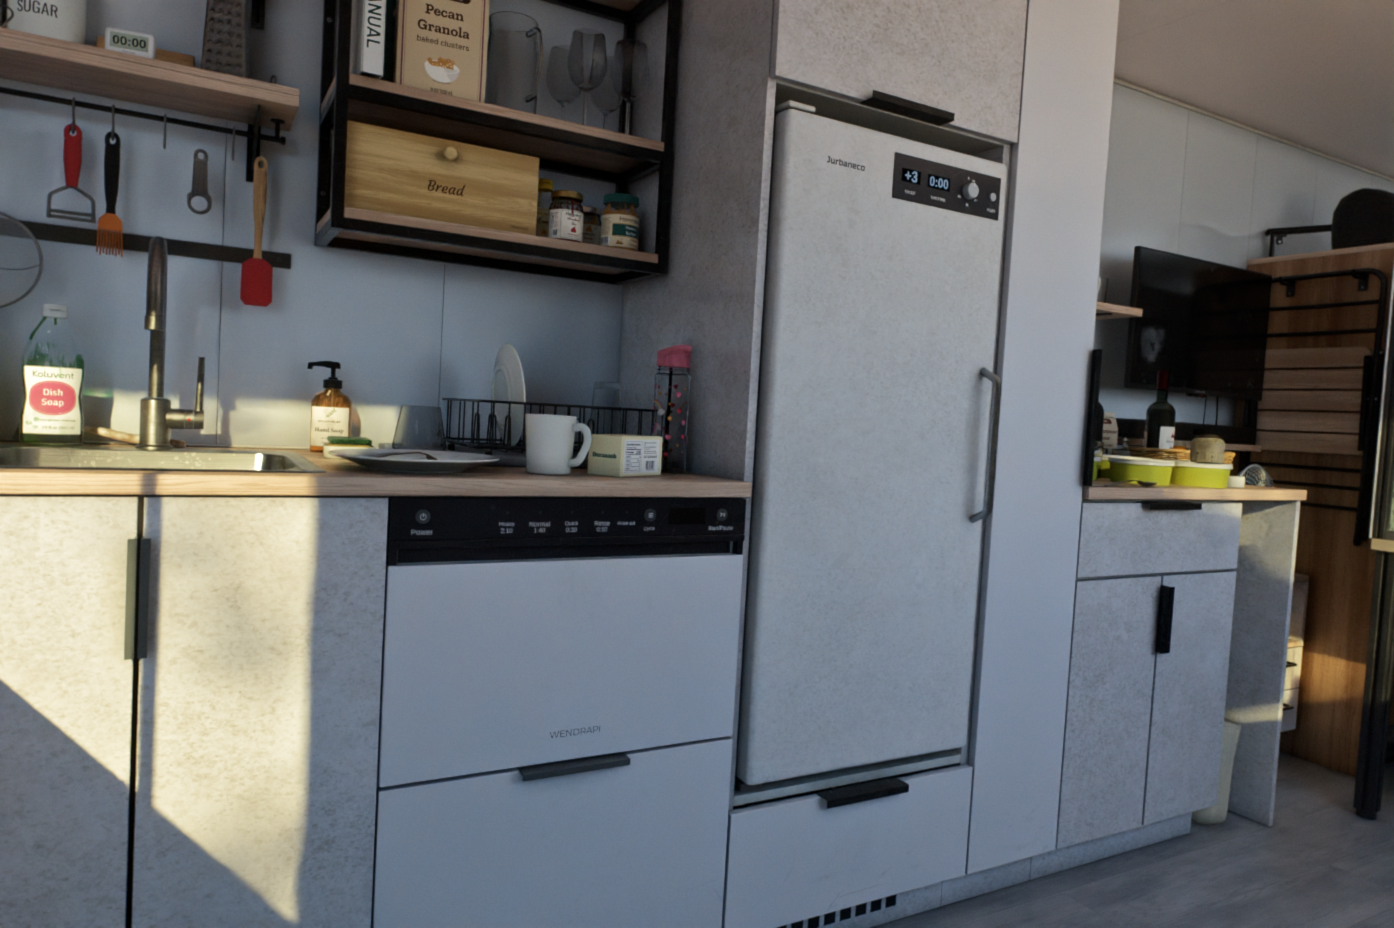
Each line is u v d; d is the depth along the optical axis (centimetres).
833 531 165.6
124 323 159.6
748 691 160.8
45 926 110.9
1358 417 286.7
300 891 125.2
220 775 119.3
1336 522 295.4
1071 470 197.7
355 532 125.6
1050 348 191.8
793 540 161.3
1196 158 305.2
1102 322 287.2
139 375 161.2
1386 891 214.6
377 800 130.2
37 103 151.5
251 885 122.1
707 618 154.6
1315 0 225.4
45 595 108.7
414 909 133.2
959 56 173.9
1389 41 245.6
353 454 144.5
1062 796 203.5
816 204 158.9
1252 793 250.8
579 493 140.0
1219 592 228.1
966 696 185.3
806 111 157.9
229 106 157.0
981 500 183.7
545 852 142.8
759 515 159.3
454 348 188.1
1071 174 191.4
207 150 164.0
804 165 157.2
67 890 111.8
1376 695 254.6
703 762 156.1
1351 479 292.0
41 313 153.7
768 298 158.7
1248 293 298.9
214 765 118.9
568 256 173.8
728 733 158.2
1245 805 252.4
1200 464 228.1
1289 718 299.3
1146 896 205.8
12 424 152.8
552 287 197.6
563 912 145.0
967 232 176.9
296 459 146.5
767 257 159.3
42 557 108.3
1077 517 199.7
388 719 129.5
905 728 177.6
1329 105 293.6
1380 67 262.5
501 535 135.8
